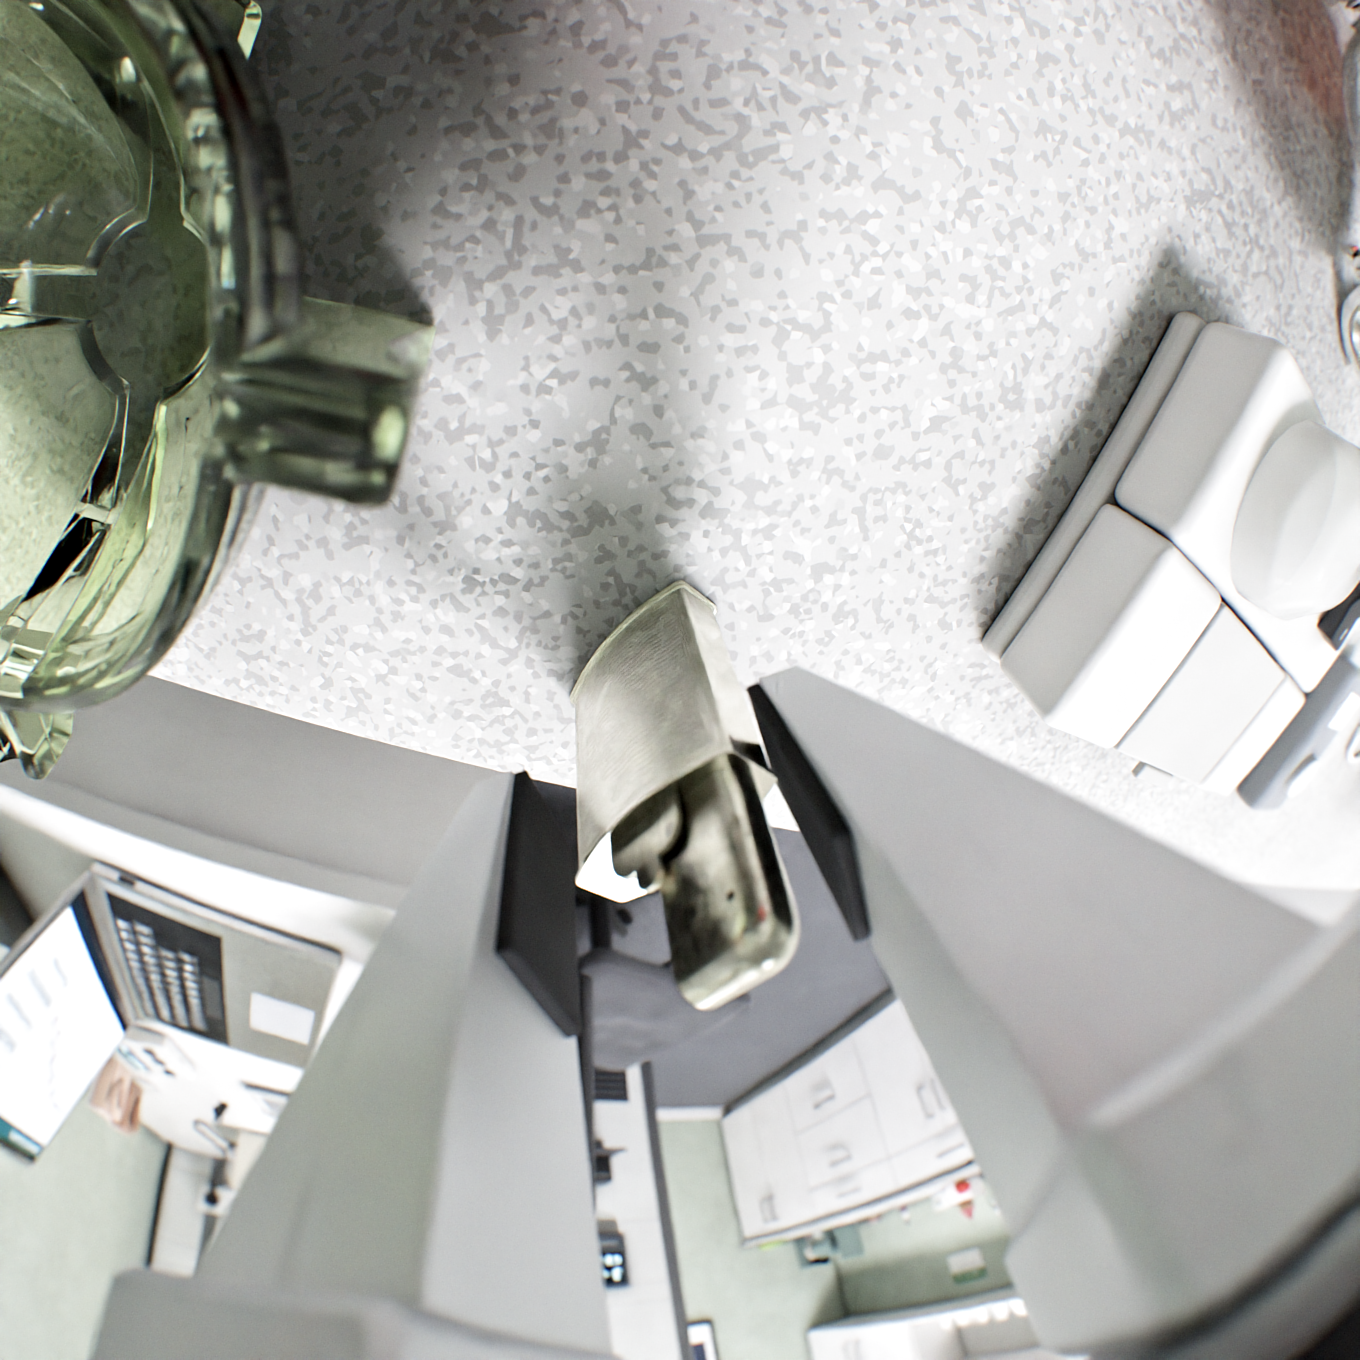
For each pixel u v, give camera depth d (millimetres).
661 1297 1208
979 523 112
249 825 403
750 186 73
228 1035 492
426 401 86
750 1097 3015
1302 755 174
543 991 57
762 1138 2693
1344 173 60
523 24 53
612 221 74
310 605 103
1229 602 100
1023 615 119
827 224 77
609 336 85
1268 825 249
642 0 53
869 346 90
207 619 100
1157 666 103
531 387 88
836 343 89
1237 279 81
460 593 107
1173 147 65
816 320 87
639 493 101
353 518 95
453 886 60
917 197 75
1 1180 349
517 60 57
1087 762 167
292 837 416
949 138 68
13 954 240
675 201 73
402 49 52
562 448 94
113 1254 589
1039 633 113
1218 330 76
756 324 86
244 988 428
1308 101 51
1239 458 76
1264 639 108
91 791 340
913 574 118
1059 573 111
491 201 69
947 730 146
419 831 481
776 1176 2482
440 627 110
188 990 426
